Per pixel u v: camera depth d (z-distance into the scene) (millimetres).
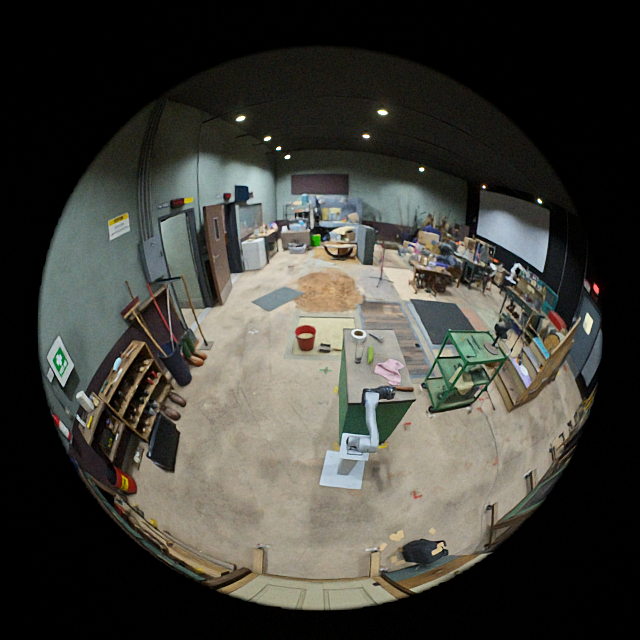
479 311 3647
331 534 887
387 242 8416
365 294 4040
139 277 1625
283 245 6638
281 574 440
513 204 3293
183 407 1838
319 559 644
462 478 1099
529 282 2556
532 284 2444
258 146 4216
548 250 2226
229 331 3051
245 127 2728
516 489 556
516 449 1042
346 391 1285
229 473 1317
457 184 5986
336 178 6797
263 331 3054
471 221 6687
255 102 1518
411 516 929
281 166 6473
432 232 6948
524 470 701
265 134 2844
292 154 6098
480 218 5868
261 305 3684
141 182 1052
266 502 1132
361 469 1415
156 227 1724
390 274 5033
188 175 1959
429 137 2680
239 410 1924
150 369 1828
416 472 1312
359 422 1283
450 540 504
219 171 2824
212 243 3047
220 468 1341
